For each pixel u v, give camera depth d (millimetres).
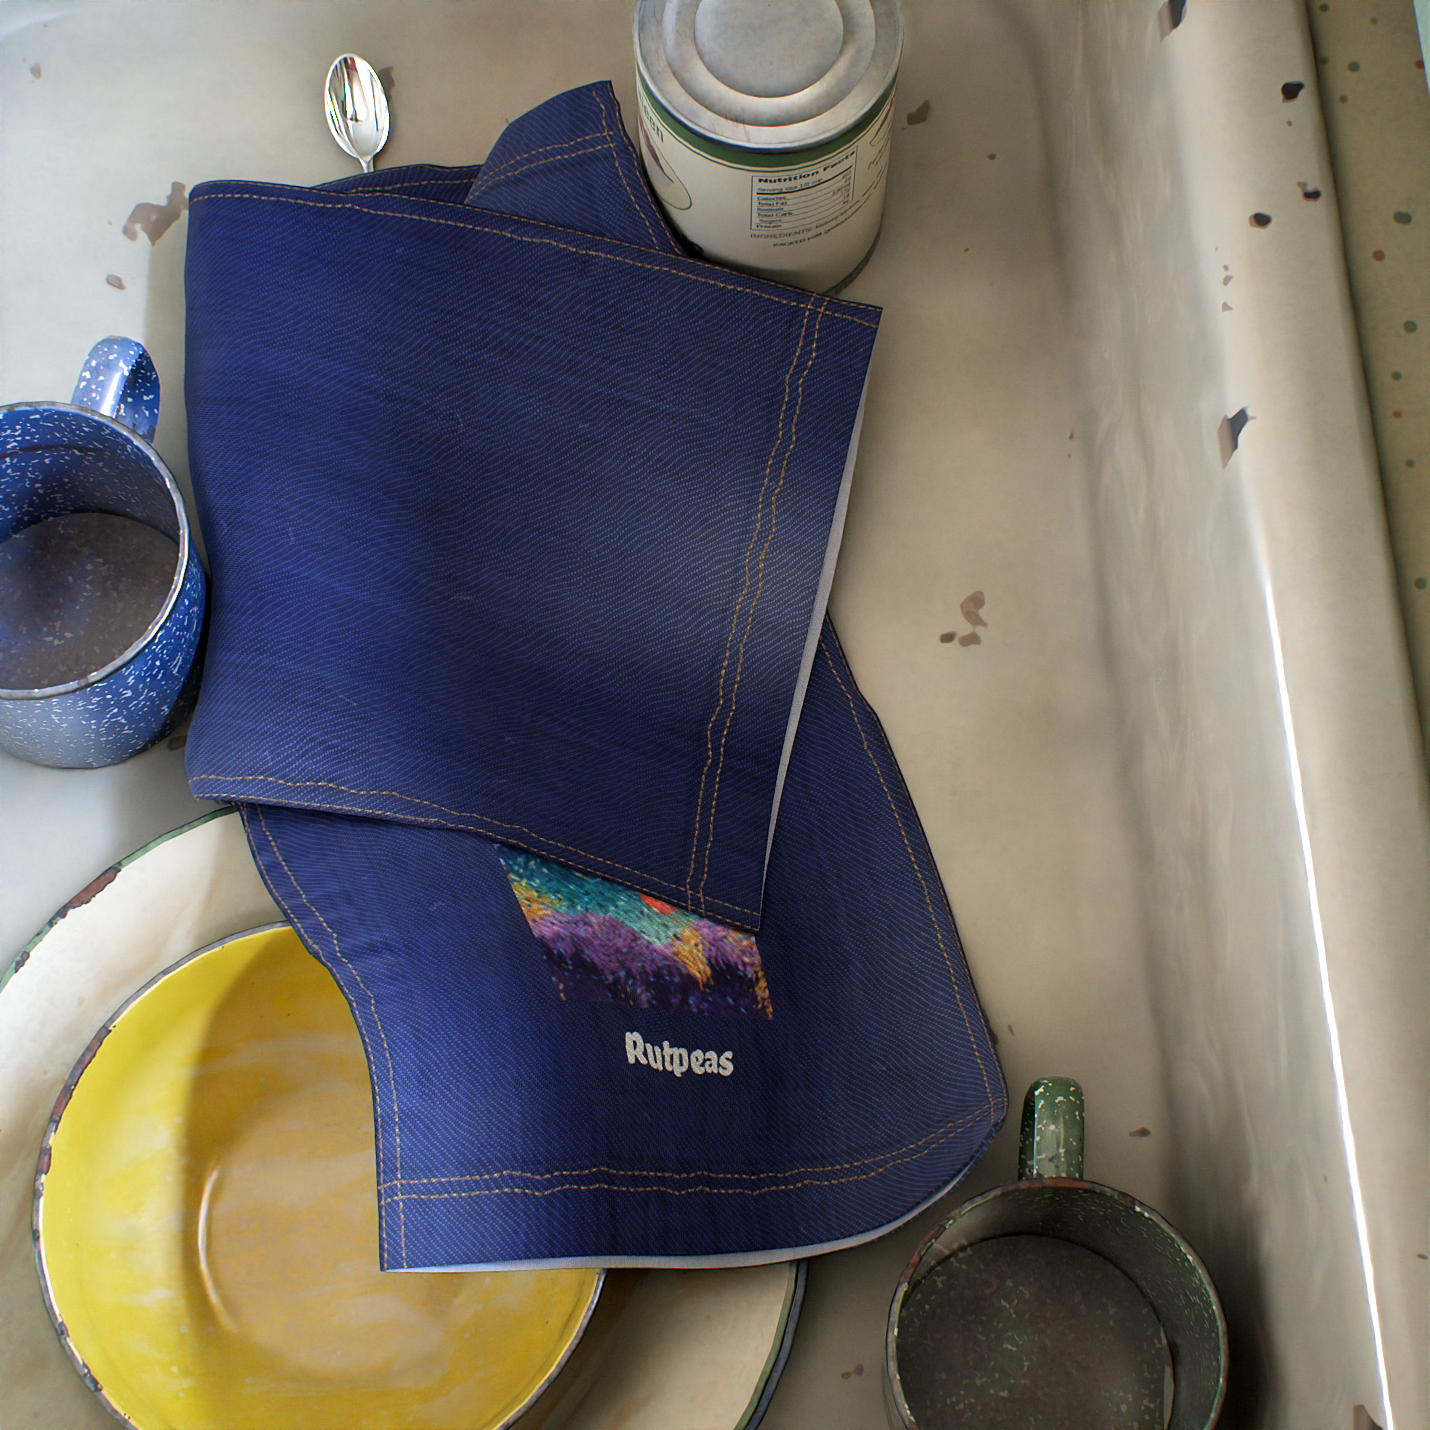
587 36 1018
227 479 928
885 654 955
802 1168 879
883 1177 881
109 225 998
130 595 959
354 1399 873
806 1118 888
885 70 892
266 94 1012
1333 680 782
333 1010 896
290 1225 891
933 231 997
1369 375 821
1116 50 905
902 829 936
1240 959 826
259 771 891
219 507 924
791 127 886
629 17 1020
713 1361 871
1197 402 838
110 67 1015
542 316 950
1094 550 956
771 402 951
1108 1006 921
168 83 1013
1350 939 763
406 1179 806
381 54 1016
